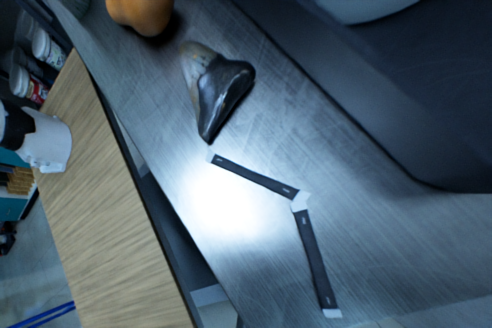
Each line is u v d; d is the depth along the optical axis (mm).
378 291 123
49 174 551
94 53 244
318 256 132
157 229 383
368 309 126
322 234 135
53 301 2136
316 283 136
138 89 212
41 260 2210
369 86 95
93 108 427
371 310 125
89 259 481
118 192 406
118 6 172
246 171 153
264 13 128
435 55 101
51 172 542
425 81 103
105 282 454
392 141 105
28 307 2519
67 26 269
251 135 155
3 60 1340
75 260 515
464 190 95
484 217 99
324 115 130
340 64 101
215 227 177
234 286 172
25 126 388
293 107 138
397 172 114
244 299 168
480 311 260
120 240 415
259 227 157
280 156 145
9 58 1348
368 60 87
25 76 1214
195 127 180
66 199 514
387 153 116
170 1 160
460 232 104
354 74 98
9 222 2627
